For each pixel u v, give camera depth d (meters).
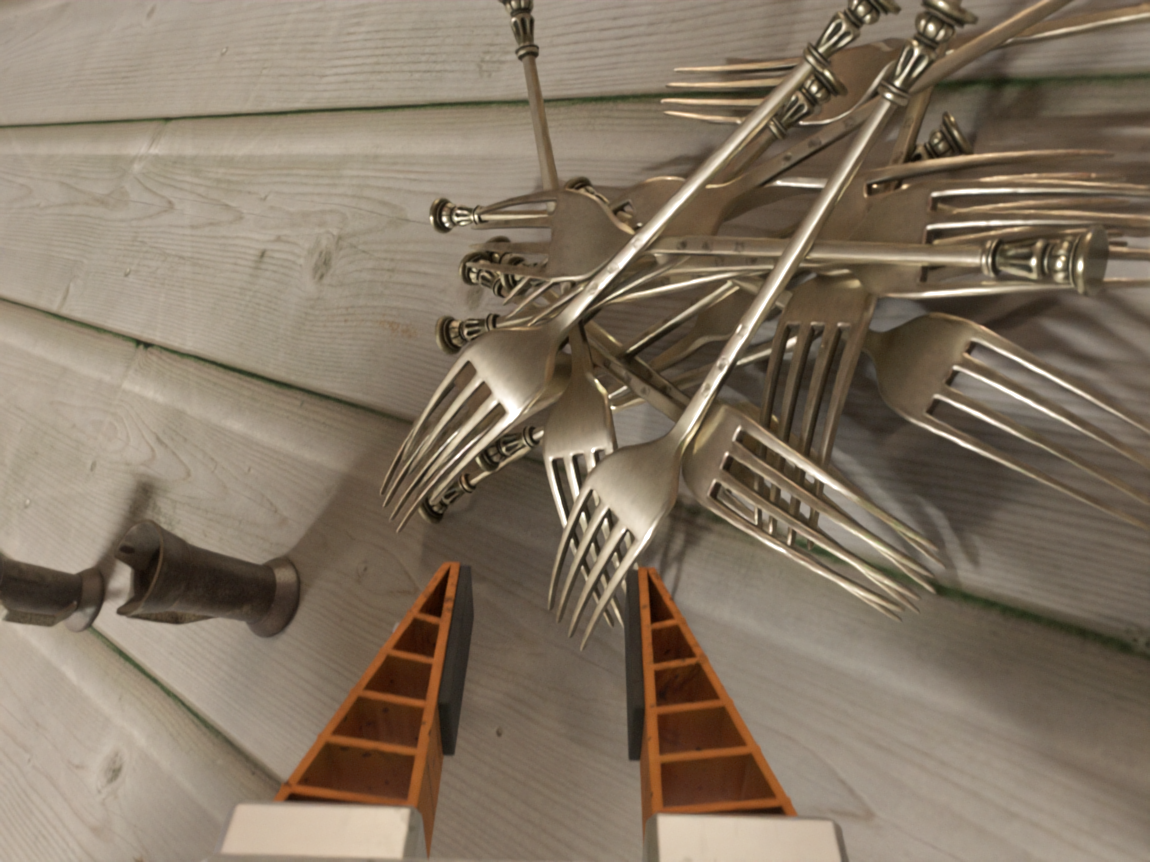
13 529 0.492
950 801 0.193
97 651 0.407
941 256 0.177
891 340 0.204
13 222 0.635
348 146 0.409
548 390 0.255
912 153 0.215
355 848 0.127
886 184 0.214
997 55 0.238
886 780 0.202
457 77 0.376
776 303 0.226
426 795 0.144
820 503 0.195
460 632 0.165
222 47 0.519
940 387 0.191
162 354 0.453
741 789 0.149
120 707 0.383
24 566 0.399
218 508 0.385
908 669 0.206
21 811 0.404
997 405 0.212
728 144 0.208
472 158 0.354
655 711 0.150
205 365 0.426
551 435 0.246
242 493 0.378
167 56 0.562
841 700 0.212
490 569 0.287
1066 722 0.185
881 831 0.199
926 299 0.229
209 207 0.470
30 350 0.551
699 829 0.130
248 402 0.395
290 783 0.138
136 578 0.315
